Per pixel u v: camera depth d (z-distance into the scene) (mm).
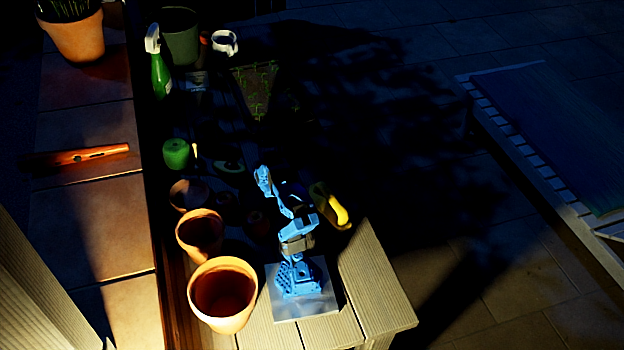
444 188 2425
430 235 2218
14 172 2327
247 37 1721
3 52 2986
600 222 1943
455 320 1936
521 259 2158
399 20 3558
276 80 1492
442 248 2173
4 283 454
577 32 3589
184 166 1253
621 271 1821
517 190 2447
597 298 2045
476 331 1913
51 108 1195
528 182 2490
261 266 1081
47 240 934
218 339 960
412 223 2260
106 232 954
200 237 1102
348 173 2456
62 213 979
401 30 3455
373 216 2275
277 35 3309
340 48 3245
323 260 1085
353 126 2707
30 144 2461
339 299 1036
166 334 870
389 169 2493
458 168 2529
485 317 1953
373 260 1109
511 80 2512
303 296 1021
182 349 942
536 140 2199
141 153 1117
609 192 2000
